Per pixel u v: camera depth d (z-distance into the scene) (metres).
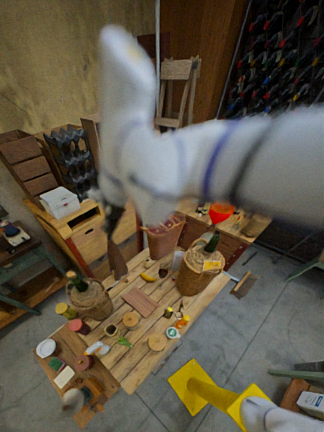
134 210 1.614
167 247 0.952
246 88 1.276
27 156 0.955
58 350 0.846
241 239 1.114
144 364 0.709
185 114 1.331
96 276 1.886
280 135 0.154
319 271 1.949
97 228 1.410
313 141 0.136
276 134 0.157
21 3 0.819
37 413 1.349
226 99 1.484
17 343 1.689
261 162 0.170
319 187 0.141
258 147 0.168
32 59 0.949
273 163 0.162
